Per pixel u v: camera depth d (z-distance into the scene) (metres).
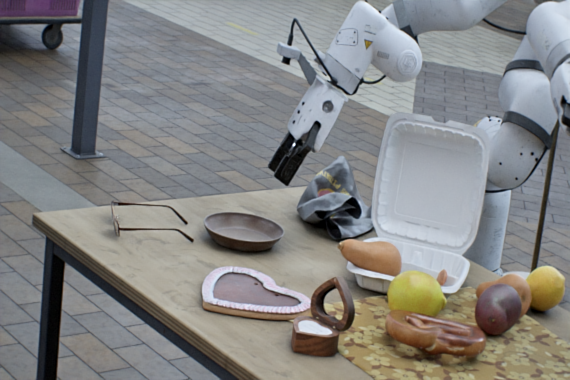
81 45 5.803
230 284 2.251
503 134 2.547
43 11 7.486
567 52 2.008
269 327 2.136
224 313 2.156
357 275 2.349
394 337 2.105
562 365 2.160
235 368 2.001
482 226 2.654
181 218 2.525
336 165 2.709
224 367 2.023
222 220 2.532
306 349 2.056
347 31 2.422
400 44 2.435
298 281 2.342
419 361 2.095
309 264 2.428
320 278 2.371
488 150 2.479
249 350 2.042
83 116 5.827
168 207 2.526
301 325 2.084
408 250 2.487
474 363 2.118
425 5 2.530
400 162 2.540
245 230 2.532
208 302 2.156
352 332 2.164
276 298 2.222
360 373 2.024
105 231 2.427
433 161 2.528
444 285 2.384
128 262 2.304
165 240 2.432
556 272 2.358
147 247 2.385
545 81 2.541
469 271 2.519
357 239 2.595
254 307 2.161
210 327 2.101
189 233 2.485
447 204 2.517
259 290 2.244
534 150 2.558
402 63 2.440
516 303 2.222
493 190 2.607
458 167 2.517
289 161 2.431
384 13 2.534
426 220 2.522
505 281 2.289
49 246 2.457
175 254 2.374
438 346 2.088
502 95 2.620
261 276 2.292
